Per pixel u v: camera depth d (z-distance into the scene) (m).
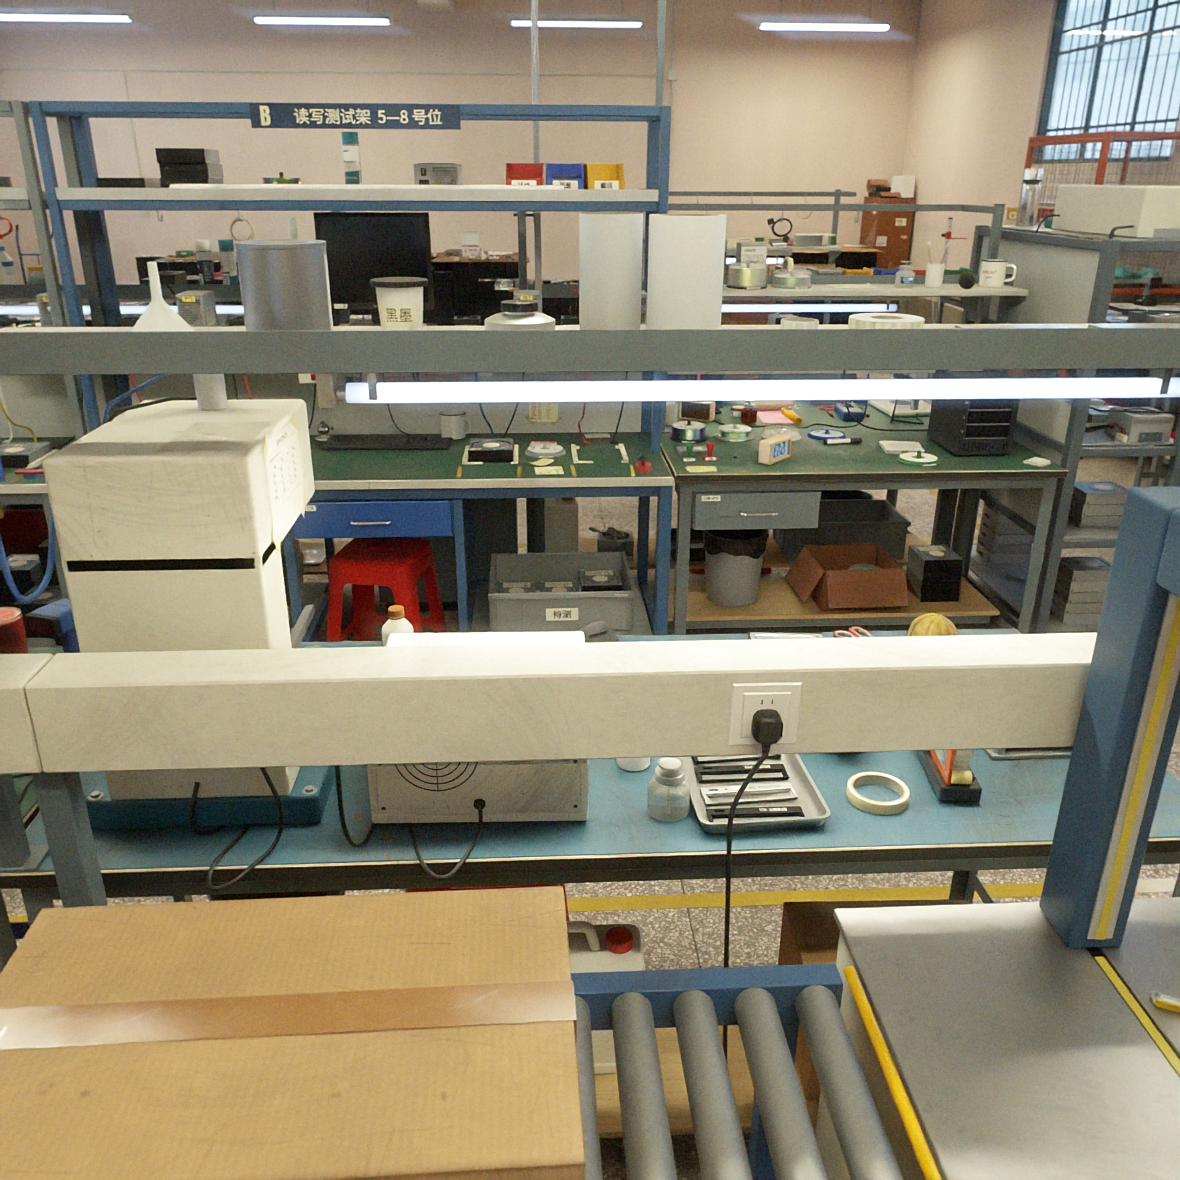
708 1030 1.171
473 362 1.183
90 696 1.203
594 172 3.347
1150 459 6.480
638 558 3.958
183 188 3.091
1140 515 1.121
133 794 1.481
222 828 1.509
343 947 0.985
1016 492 3.751
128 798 1.484
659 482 3.211
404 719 1.238
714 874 1.507
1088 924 1.278
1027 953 1.287
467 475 3.211
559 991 0.931
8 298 3.616
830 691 1.255
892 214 10.725
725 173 11.028
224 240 3.610
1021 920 1.344
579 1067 1.121
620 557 3.827
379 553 3.484
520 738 1.256
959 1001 1.212
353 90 10.529
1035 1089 1.095
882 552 3.913
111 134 10.562
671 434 3.684
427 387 1.380
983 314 3.830
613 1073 1.812
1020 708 1.279
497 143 10.793
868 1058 1.261
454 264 8.603
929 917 1.349
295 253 1.211
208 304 3.403
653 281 1.270
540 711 1.244
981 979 1.245
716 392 1.400
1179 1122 1.058
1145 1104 1.078
